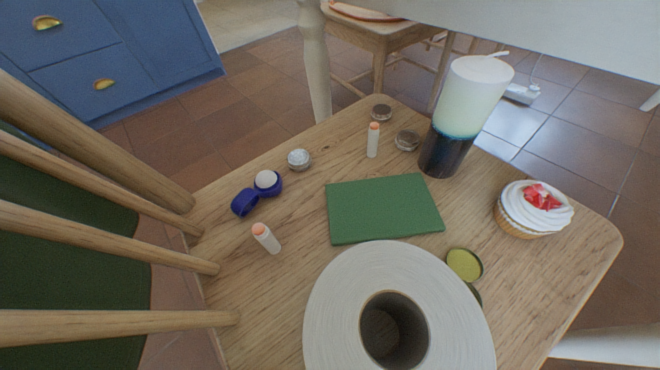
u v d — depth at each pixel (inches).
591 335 14.20
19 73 37.00
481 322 4.93
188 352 22.80
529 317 8.03
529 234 9.25
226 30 82.85
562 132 38.03
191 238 11.02
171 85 52.77
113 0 39.49
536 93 42.97
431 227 10.07
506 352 7.49
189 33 49.52
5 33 33.86
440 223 10.16
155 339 23.71
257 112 48.30
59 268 6.29
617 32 6.77
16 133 7.67
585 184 31.44
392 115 15.80
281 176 13.07
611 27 6.80
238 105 50.58
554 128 38.76
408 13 11.33
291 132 43.28
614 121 38.77
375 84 30.36
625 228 27.18
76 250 6.98
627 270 24.32
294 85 54.16
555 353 16.93
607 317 21.91
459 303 5.18
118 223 10.24
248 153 40.54
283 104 49.44
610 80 46.35
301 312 8.70
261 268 9.87
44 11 35.12
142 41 45.21
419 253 5.96
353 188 11.72
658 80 6.68
